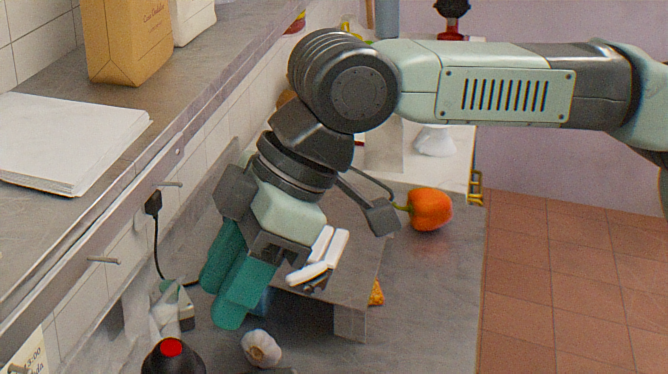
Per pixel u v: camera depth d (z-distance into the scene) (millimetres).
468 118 521
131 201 647
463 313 1115
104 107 767
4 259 540
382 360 1043
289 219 518
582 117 521
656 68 510
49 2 952
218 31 1010
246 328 1137
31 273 525
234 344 1107
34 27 925
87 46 856
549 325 2165
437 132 1584
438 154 1575
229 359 1079
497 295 2312
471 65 514
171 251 1328
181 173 1385
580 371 1990
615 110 515
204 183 1461
